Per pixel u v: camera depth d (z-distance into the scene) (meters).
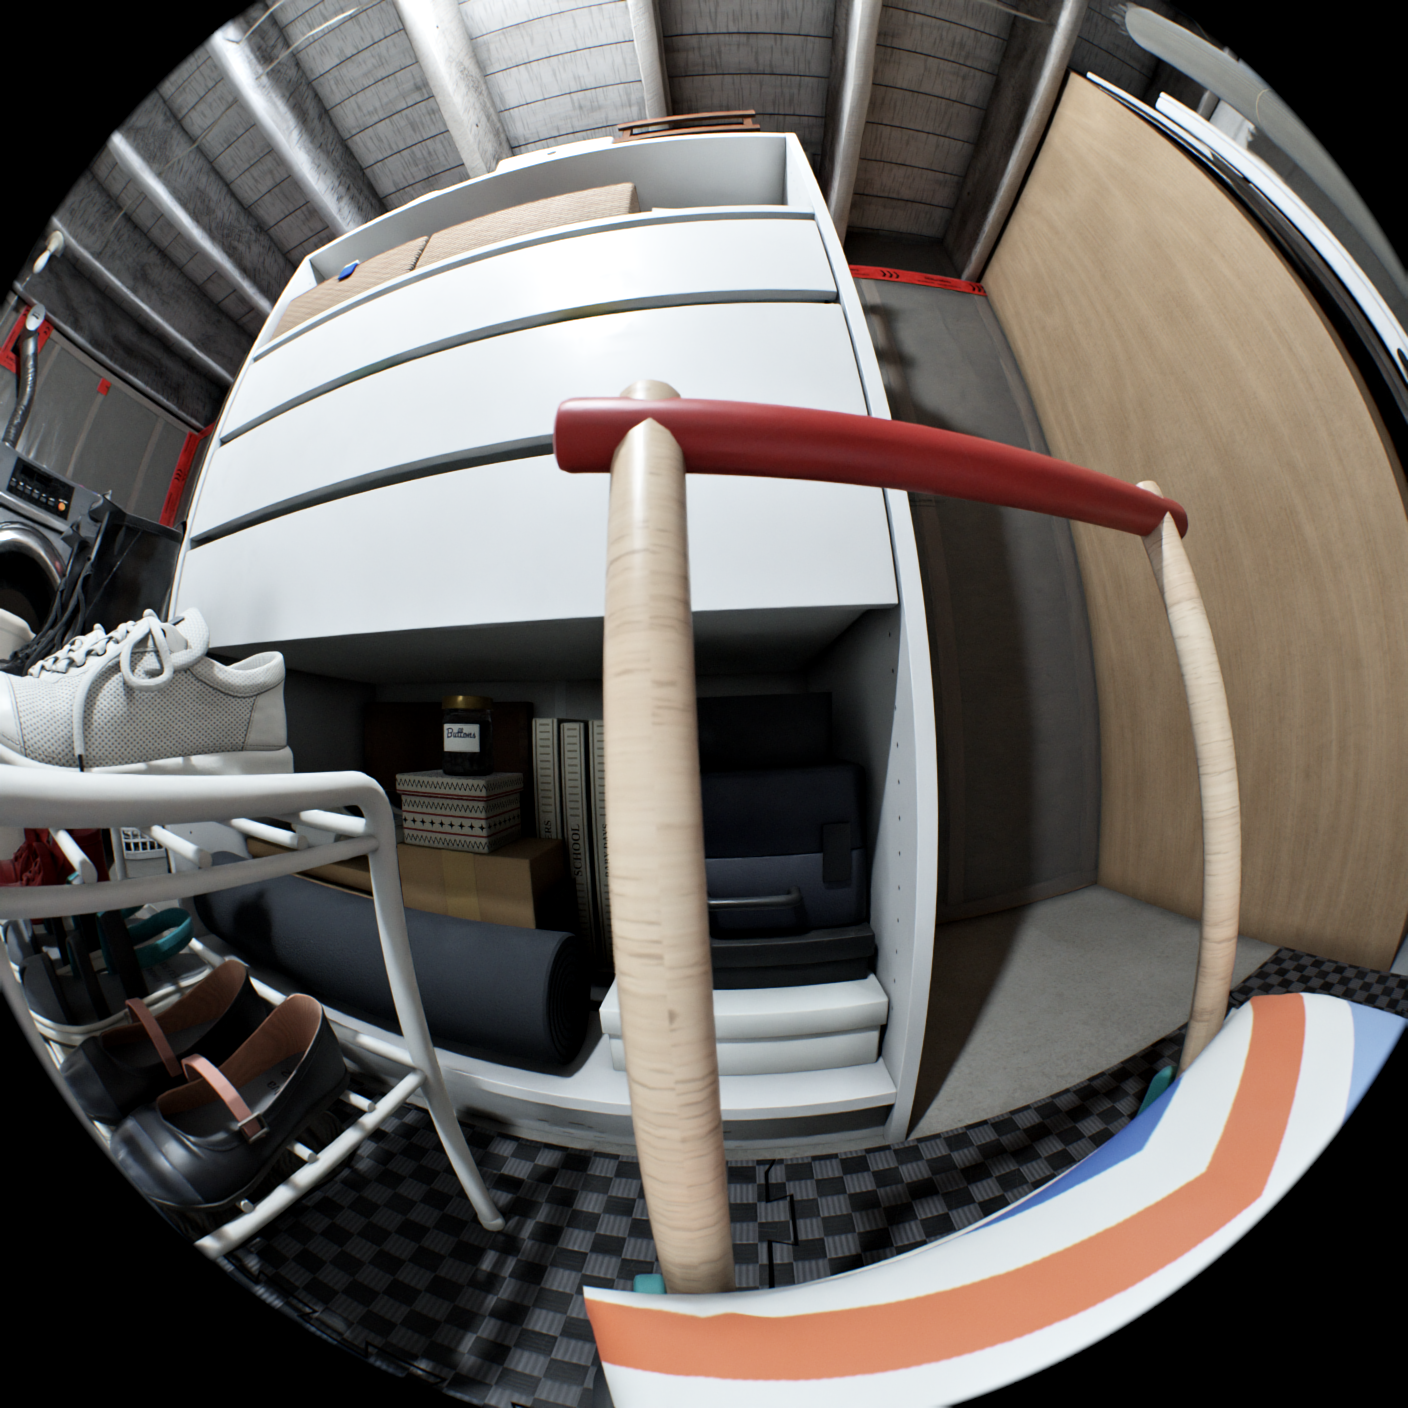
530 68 0.542
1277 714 0.393
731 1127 0.326
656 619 0.107
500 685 0.973
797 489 0.403
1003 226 0.886
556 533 0.407
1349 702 0.238
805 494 0.402
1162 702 0.692
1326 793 0.264
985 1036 0.447
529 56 0.501
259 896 0.389
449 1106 0.194
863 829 0.469
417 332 0.468
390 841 0.224
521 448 0.462
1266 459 0.367
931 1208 0.180
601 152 0.535
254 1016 0.144
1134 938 0.547
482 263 0.484
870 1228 0.175
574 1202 0.216
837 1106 0.308
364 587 0.411
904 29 0.412
